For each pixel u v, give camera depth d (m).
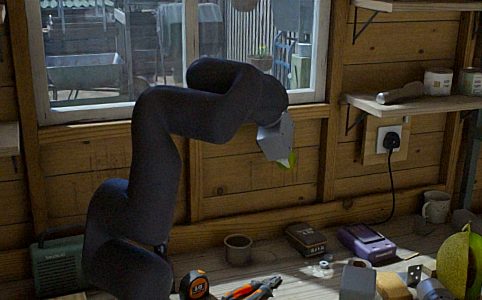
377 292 1.408
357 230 1.632
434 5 1.399
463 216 1.689
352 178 1.792
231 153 1.609
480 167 1.979
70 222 1.503
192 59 1.463
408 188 1.890
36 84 1.345
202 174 1.549
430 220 1.774
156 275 0.929
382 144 1.700
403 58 1.714
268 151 1.419
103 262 0.962
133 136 0.926
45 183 1.445
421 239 1.673
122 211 0.931
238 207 1.675
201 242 1.593
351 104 1.701
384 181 1.843
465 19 1.718
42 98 1.360
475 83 1.602
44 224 1.433
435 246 1.634
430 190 1.841
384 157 1.730
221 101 0.927
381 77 1.707
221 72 1.014
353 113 1.713
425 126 1.830
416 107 1.487
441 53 1.759
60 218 1.490
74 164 1.456
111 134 1.420
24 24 1.265
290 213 1.670
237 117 0.954
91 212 0.974
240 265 1.514
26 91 1.313
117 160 1.494
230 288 1.417
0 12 1.060
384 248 1.538
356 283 1.196
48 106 1.371
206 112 0.921
